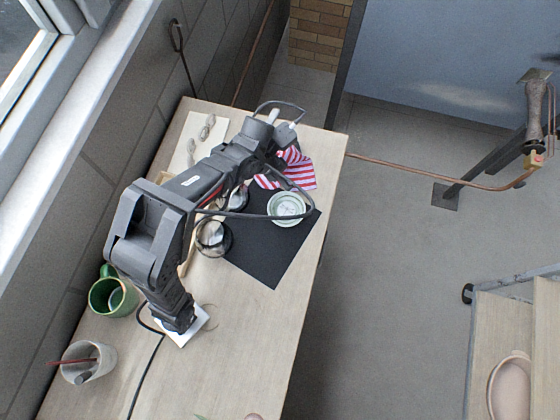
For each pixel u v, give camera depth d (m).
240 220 0.902
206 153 0.961
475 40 1.256
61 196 0.675
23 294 0.645
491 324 1.508
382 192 1.925
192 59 1.082
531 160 1.183
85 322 0.820
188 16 0.984
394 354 1.638
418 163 1.986
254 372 0.780
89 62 0.696
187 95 1.115
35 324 0.699
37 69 0.625
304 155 0.932
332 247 1.819
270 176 0.815
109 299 0.831
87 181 0.740
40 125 0.627
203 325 0.816
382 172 1.967
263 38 1.857
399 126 2.072
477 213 1.879
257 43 1.625
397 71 1.482
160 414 0.753
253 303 0.832
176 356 0.793
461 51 1.312
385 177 1.956
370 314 1.701
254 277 0.851
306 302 0.832
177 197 0.452
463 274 1.766
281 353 0.794
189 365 0.786
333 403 1.569
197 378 0.777
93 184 0.763
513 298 1.561
